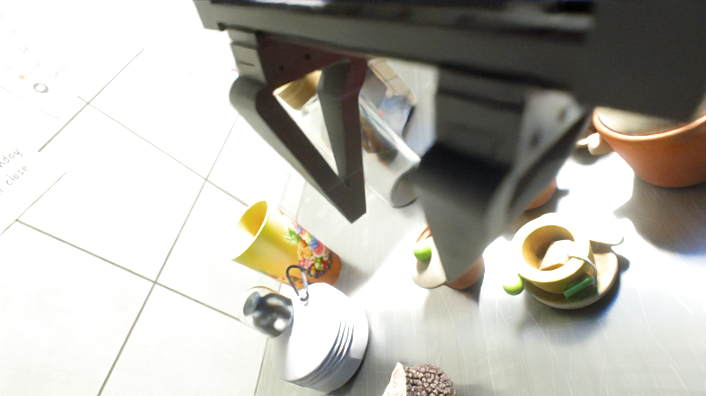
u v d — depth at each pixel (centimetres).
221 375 51.5
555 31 5.7
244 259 40.0
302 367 33.5
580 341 24.5
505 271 31.1
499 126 6.7
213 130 69.6
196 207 59.8
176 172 59.8
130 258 48.9
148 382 44.5
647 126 22.1
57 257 42.9
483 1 8.3
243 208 67.2
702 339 20.6
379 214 47.8
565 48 5.4
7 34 48.9
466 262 10.2
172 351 48.0
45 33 52.8
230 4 11.9
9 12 50.3
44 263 41.8
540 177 10.1
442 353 30.8
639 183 27.7
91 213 47.6
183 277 53.3
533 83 6.0
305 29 9.6
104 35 60.3
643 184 27.4
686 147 21.7
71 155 48.7
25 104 47.1
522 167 7.2
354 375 35.8
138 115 58.8
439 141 8.0
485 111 6.7
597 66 5.2
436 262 29.1
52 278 41.7
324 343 33.5
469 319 30.9
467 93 6.9
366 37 8.1
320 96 15.7
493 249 33.2
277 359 35.5
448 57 6.9
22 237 41.2
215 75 76.4
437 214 8.8
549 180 10.3
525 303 28.5
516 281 26.1
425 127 51.9
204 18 13.6
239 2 12.0
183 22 75.6
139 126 58.1
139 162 55.6
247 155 73.7
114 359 42.9
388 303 38.1
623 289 24.5
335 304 35.7
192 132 65.6
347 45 9.1
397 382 27.2
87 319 42.6
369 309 39.5
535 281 25.0
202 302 53.9
